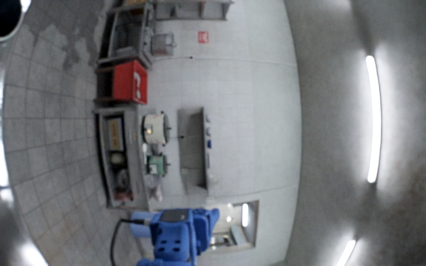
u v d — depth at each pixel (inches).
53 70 29.86
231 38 83.88
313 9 62.87
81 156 46.79
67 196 34.64
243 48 85.24
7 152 13.29
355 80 49.54
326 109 70.36
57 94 33.52
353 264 37.68
